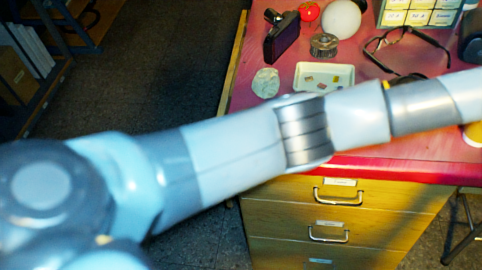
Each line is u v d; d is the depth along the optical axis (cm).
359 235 94.1
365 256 104.7
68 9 231.1
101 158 26.9
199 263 143.4
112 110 205.1
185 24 252.6
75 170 23.7
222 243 147.6
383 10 85.3
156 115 198.7
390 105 38.7
